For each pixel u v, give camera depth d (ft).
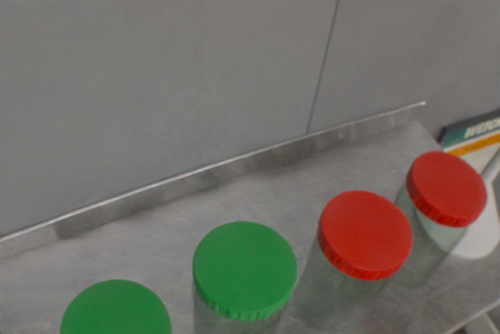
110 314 1.093
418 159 1.342
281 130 1.741
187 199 1.791
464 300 1.575
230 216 1.752
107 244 1.692
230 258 1.168
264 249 1.181
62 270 1.639
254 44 1.350
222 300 1.111
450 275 1.626
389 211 1.242
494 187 3.302
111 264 1.651
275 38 1.360
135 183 1.656
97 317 1.089
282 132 1.753
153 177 1.669
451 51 1.728
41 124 1.280
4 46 1.038
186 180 1.727
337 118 1.815
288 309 1.565
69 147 1.395
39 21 1.025
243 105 1.552
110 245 1.690
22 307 1.567
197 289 1.164
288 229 1.724
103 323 1.082
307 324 1.512
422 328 1.524
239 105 1.545
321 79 1.593
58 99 1.236
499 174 3.124
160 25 1.174
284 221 1.742
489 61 1.890
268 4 1.244
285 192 1.810
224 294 1.119
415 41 1.600
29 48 1.073
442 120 2.156
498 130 2.483
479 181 1.304
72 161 1.446
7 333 1.519
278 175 1.852
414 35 1.571
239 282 1.135
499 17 1.650
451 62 1.791
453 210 1.247
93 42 1.137
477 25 1.646
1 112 1.188
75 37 1.103
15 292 1.595
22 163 1.364
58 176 1.472
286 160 1.878
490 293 1.587
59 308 1.566
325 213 1.237
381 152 1.925
